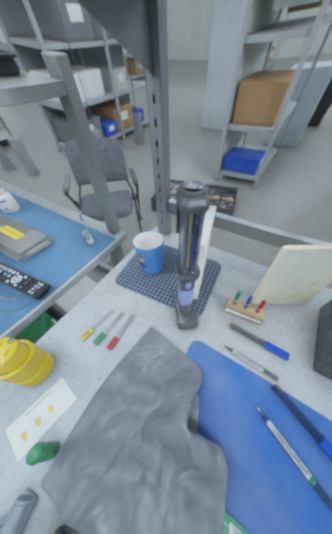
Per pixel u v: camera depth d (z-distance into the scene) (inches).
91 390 16.45
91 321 20.29
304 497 13.02
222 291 22.16
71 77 17.51
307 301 20.58
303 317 19.99
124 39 13.64
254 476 13.39
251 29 79.53
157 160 22.16
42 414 15.69
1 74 16.65
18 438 15.00
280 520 12.54
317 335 18.44
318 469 13.67
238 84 88.07
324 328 17.83
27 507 12.72
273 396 15.83
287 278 17.46
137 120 138.51
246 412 15.22
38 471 13.98
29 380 15.86
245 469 13.55
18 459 14.38
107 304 21.51
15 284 22.50
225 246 77.20
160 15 14.57
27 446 14.71
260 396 15.83
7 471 14.14
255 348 18.14
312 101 118.04
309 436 14.52
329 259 15.56
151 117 18.57
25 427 15.32
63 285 23.46
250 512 12.64
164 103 17.66
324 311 19.17
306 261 15.71
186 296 17.16
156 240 23.23
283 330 19.17
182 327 18.78
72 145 62.75
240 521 12.47
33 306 21.69
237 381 16.45
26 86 15.45
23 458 14.40
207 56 377.71
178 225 12.69
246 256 73.40
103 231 29.81
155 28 14.83
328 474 13.57
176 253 26.17
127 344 18.65
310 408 15.43
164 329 19.47
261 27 86.45
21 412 15.89
